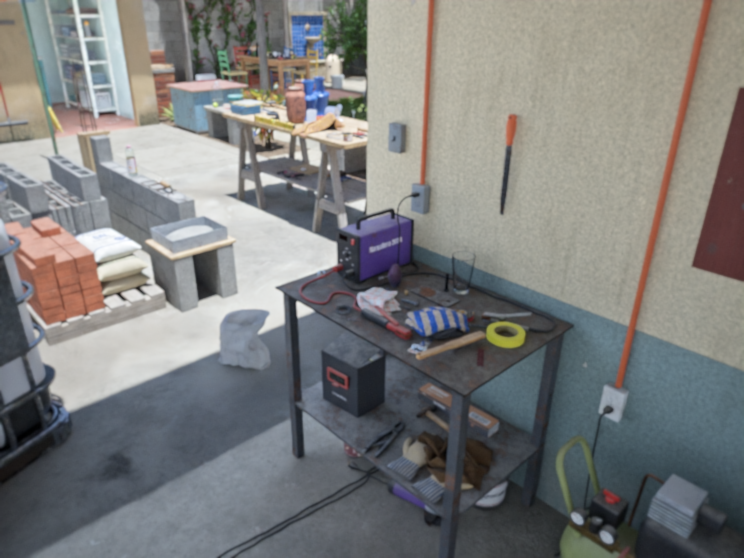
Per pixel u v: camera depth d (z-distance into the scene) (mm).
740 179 1545
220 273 3921
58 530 2249
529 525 2298
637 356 1913
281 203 5889
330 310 2109
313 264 4540
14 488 2438
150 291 3823
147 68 9070
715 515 1587
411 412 2427
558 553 2113
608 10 1672
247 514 2330
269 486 2466
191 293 3814
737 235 1589
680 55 1571
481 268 2298
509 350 1881
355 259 2263
